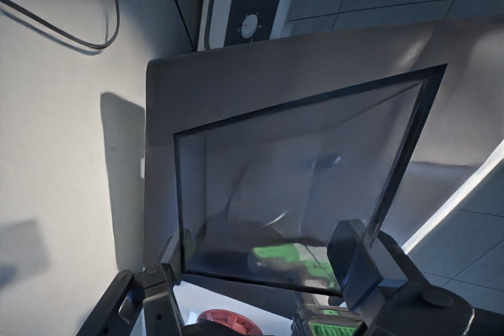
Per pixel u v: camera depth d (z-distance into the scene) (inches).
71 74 12.85
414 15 19.78
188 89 10.89
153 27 19.20
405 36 6.43
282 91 8.97
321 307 7.61
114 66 16.13
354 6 21.65
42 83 11.34
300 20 24.47
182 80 10.76
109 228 23.17
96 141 16.96
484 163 6.96
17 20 9.23
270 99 9.39
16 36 9.42
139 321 48.45
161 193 15.64
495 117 6.28
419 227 8.93
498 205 23.36
